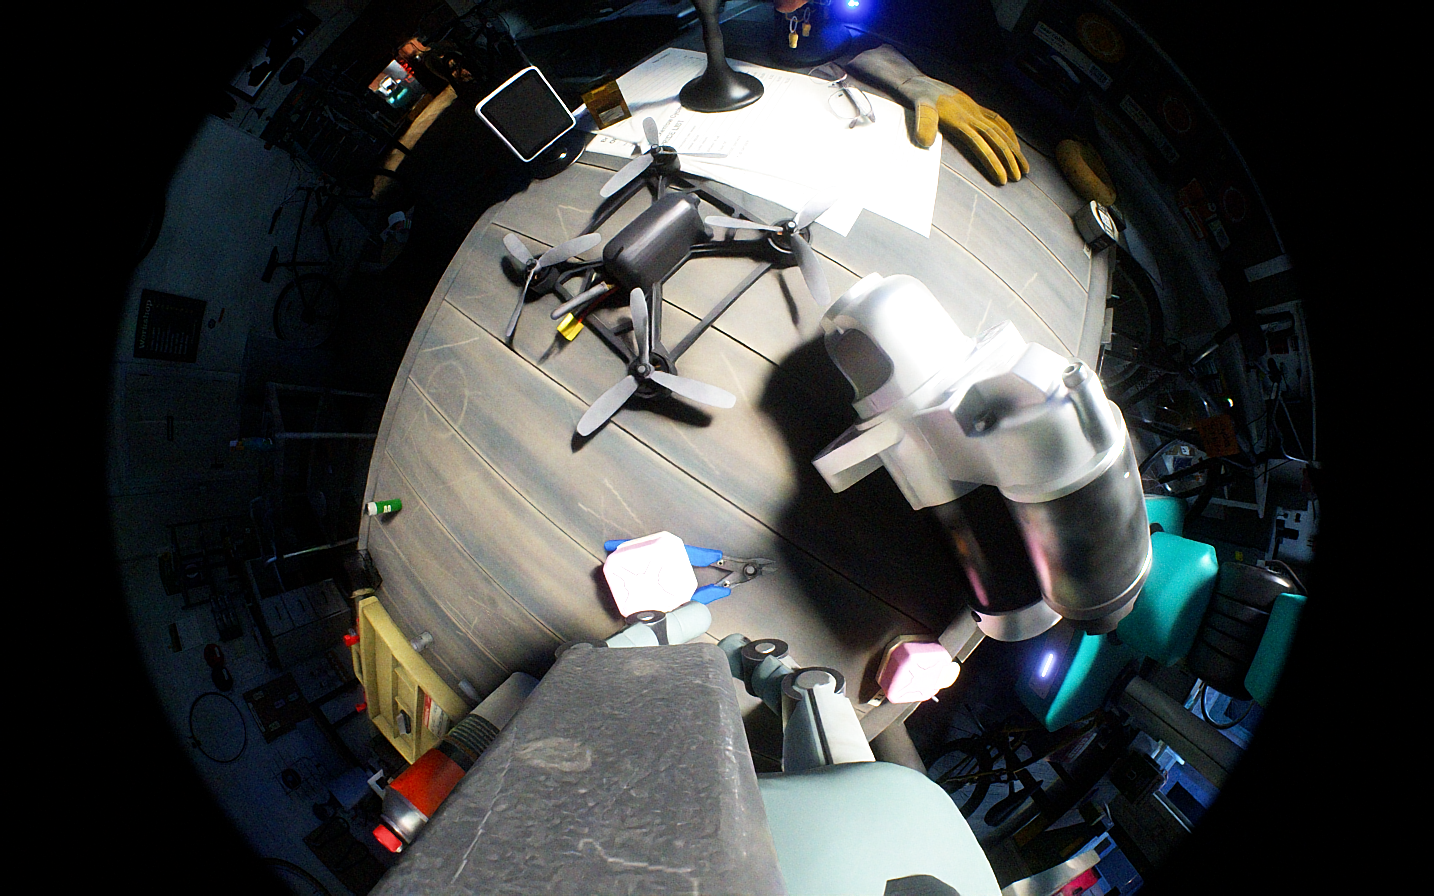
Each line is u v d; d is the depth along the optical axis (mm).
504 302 263
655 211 198
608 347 250
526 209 259
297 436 590
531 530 263
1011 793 469
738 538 242
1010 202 197
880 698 229
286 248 748
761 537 240
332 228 1053
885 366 214
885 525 228
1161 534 138
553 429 258
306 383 1003
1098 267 180
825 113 217
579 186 251
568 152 251
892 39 192
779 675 83
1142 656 148
